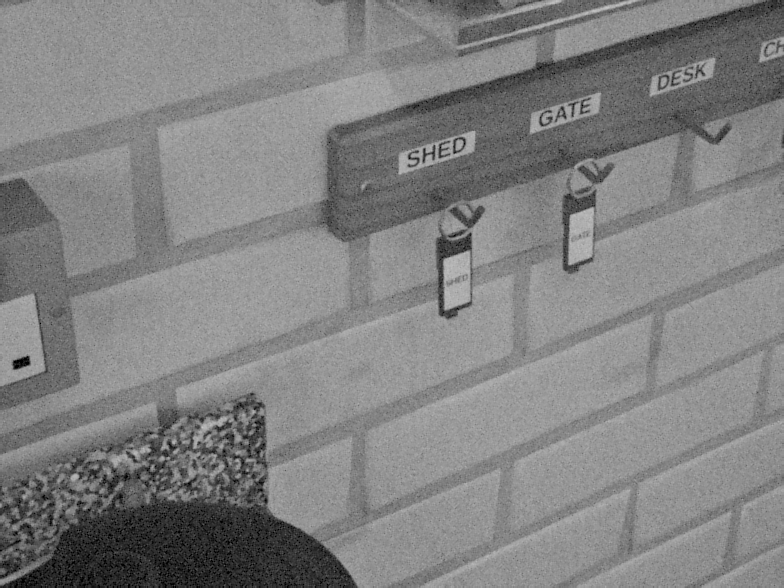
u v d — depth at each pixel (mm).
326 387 805
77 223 665
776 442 1101
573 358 913
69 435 725
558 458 959
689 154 879
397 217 744
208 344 743
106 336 704
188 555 447
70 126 638
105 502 716
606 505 1017
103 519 465
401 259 788
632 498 1036
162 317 717
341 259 764
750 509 1130
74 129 640
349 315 791
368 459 857
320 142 715
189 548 450
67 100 630
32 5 600
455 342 846
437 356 843
